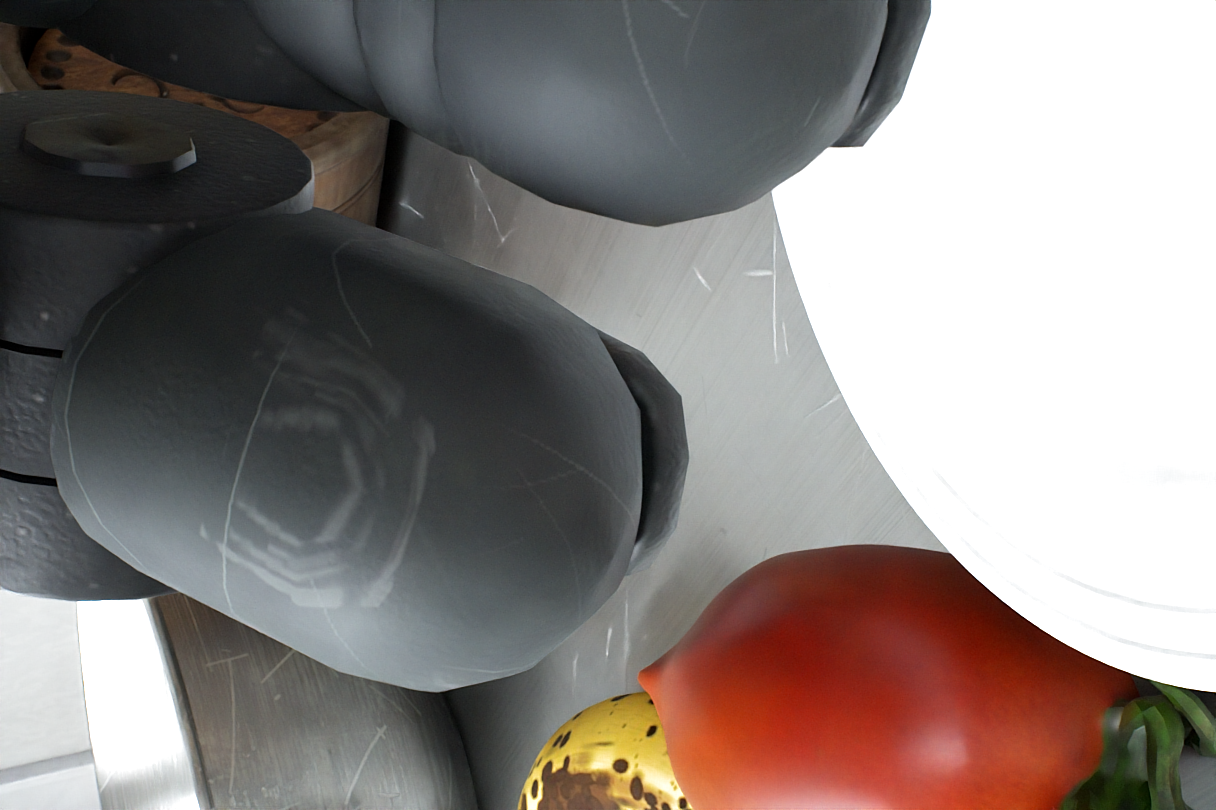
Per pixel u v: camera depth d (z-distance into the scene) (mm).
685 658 271
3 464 78
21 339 75
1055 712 249
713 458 396
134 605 677
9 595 1610
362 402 69
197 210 76
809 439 356
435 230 539
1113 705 253
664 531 80
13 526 79
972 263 208
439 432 69
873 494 338
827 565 268
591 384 74
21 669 1762
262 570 72
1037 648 253
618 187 68
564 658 497
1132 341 186
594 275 438
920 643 251
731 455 388
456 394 69
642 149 66
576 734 403
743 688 257
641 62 64
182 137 83
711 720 260
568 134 66
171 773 707
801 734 250
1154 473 185
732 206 70
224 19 74
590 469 72
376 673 74
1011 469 206
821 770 249
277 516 70
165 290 74
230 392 71
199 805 491
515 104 66
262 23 74
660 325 409
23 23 78
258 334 72
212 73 75
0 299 75
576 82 64
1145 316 183
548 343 73
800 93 66
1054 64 190
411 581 69
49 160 78
